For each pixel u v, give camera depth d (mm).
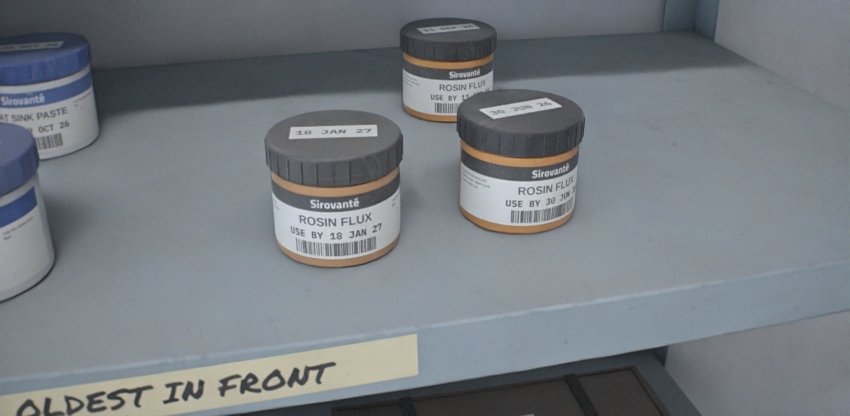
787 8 828
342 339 341
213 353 329
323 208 373
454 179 477
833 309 410
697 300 382
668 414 798
